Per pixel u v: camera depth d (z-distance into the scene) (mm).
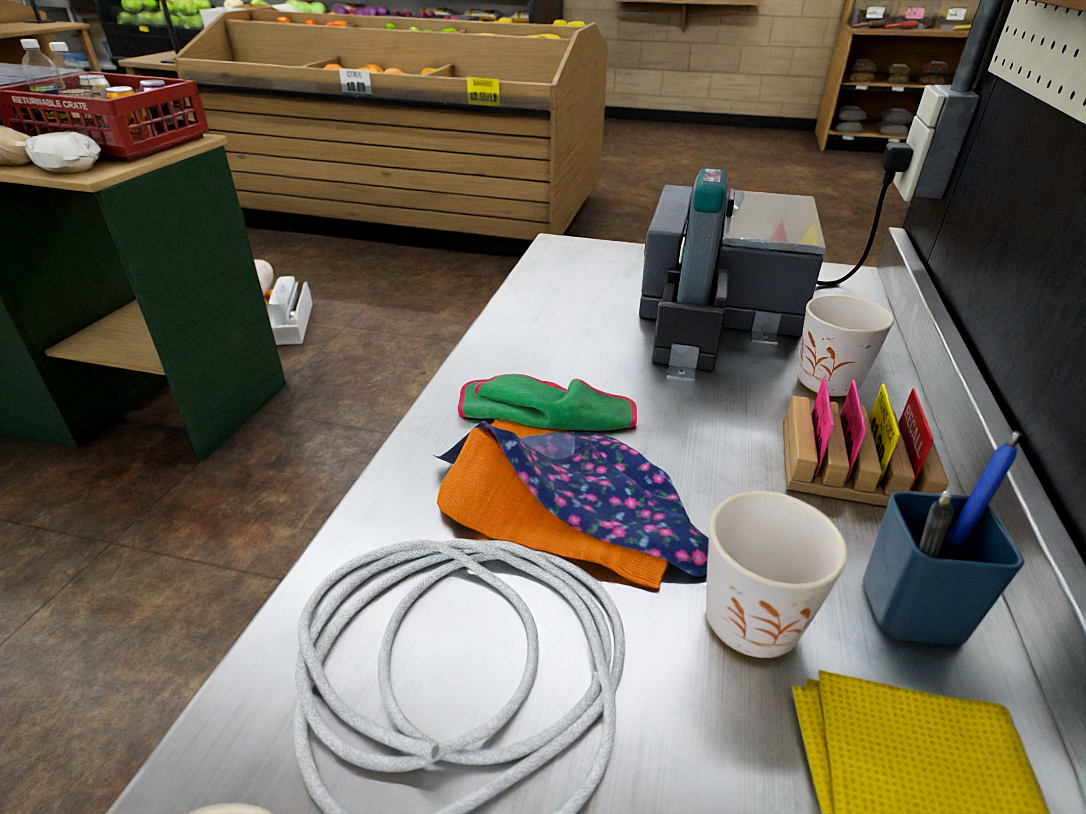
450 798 368
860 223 3779
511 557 497
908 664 441
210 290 1902
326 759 384
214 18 3555
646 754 389
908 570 420
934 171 808
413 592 473
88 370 2020
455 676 428
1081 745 384
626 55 5631
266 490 1885
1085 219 510
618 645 440
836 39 5224
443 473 590
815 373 686
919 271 824
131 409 2194
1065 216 539
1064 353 508
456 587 486
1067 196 541
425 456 609
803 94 5481
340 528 533
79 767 1261
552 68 3058
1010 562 415
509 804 366
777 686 426
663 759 387
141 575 1631
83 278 1959
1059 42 555
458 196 3143
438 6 5655
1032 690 428
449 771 379
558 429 631
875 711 401
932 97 785
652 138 5353
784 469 602
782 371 741
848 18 4951
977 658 446
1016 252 611
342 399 2261
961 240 745
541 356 759
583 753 389
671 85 5675
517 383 688
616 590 486
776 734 400
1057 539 454
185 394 1869
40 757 1276
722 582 414
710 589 436
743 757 389
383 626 458
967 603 423
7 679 1405
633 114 5870
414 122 2997
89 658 1446
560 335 801
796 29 5249
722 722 406
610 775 379
